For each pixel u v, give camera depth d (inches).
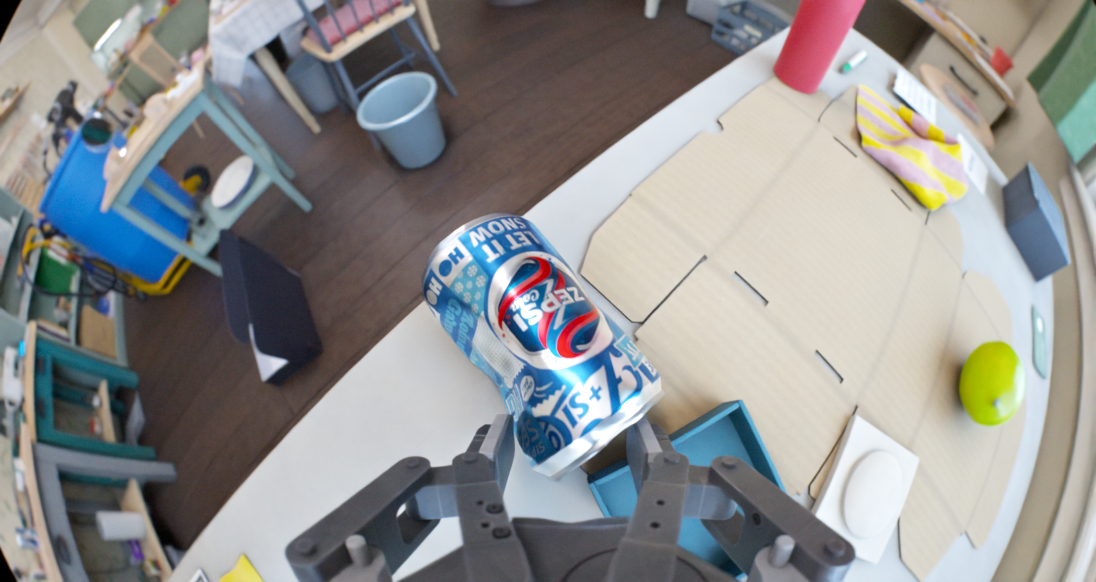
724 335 7.82
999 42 17.20
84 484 16.83
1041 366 5.83
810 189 9.15
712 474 3.89
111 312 40.50
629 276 8.44
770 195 9.11
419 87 43.06
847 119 10.34
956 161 8.18
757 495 3.20
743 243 8.61
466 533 2.67
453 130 50.48
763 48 12.06
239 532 6.40
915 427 6.45
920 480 5.87
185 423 35.86
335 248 44.44
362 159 49.99
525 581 2.06
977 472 5.40
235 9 25.51
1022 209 7.13
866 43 13.19
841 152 9.70
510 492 6.99
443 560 2.55
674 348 7.79
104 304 39.27
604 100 51.17
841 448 6.50
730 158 9.60
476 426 7.53
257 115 59.92
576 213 9.25
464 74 55.75
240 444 35.05
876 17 38.23
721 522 3.75
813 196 9.06
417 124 40.53
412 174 47.91
